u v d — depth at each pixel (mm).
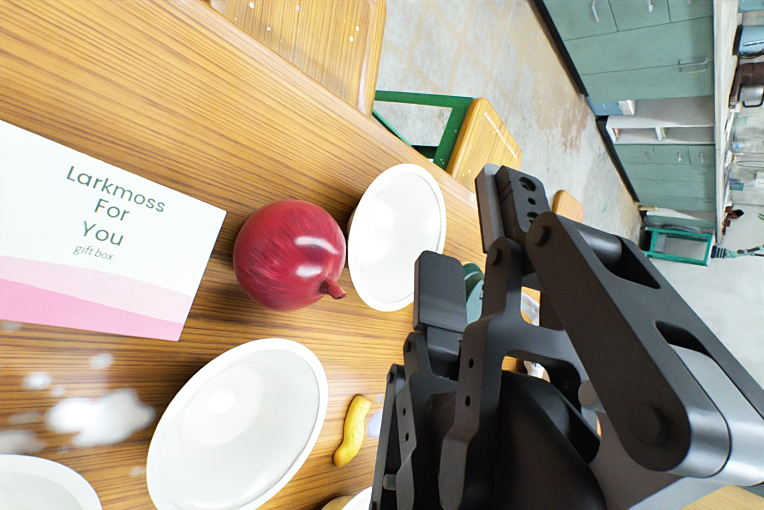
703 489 62
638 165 4016
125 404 255
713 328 5523
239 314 305
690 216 5155
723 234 5431
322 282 266
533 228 97
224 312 296
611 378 66
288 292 256
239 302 304
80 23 208
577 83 3094
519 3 2285
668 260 5884
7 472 181
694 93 2686
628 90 2862
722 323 5475
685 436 53
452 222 498
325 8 613
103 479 253
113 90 223
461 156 948
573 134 3238
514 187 127
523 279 109
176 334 229
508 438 89
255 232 252
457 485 87
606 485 70
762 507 2080
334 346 385
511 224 120
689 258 5363
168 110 246
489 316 106
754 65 2892
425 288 169
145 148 240
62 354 226
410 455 114
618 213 4729
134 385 258
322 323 369
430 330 160
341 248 277
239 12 520
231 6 509
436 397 129
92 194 189
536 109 2669
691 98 3140
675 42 2296
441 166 977
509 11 2221
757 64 2882
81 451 242
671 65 2489
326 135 337
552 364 110
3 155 164
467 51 1996
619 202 4678
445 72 1896
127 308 208
